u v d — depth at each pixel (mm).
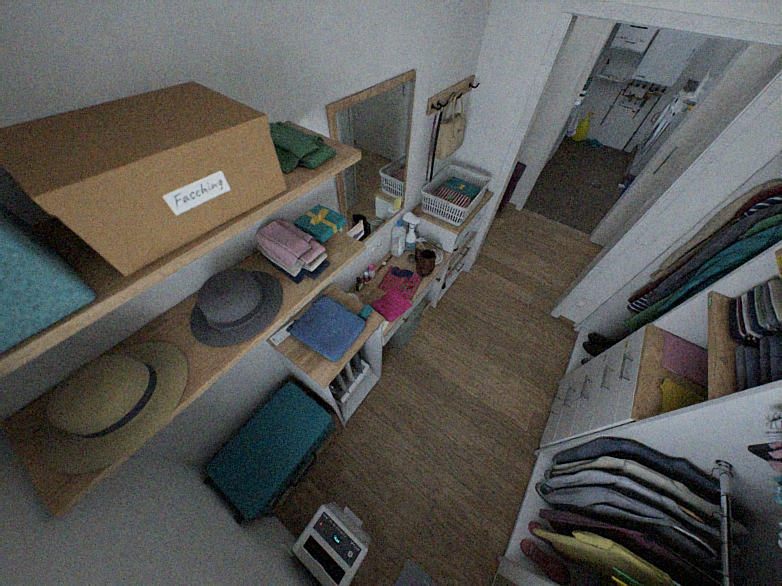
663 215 1701
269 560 1163
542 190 4034
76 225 401
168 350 784
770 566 1001
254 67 739
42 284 391
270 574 1077
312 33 820
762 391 801
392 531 1688
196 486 1220
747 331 1043
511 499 1810
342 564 1235
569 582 1497
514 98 1762
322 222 1006
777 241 1127
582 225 3581
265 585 990
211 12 616
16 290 373
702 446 1054
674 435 1100
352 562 1240
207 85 675
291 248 904
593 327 2471
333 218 1023
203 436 1338
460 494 1814
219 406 1326
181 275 855
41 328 414
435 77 1452
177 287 864
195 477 1287
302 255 909
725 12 1149
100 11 495
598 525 1136
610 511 1181
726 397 891
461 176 2325
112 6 503
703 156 1437
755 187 1380
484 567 1610
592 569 1367
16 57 450
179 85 602
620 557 1043
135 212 449
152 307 831
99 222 420
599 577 1534
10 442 678
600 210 3798
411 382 2246
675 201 1626
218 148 495
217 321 802
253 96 772
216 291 790
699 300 1295
